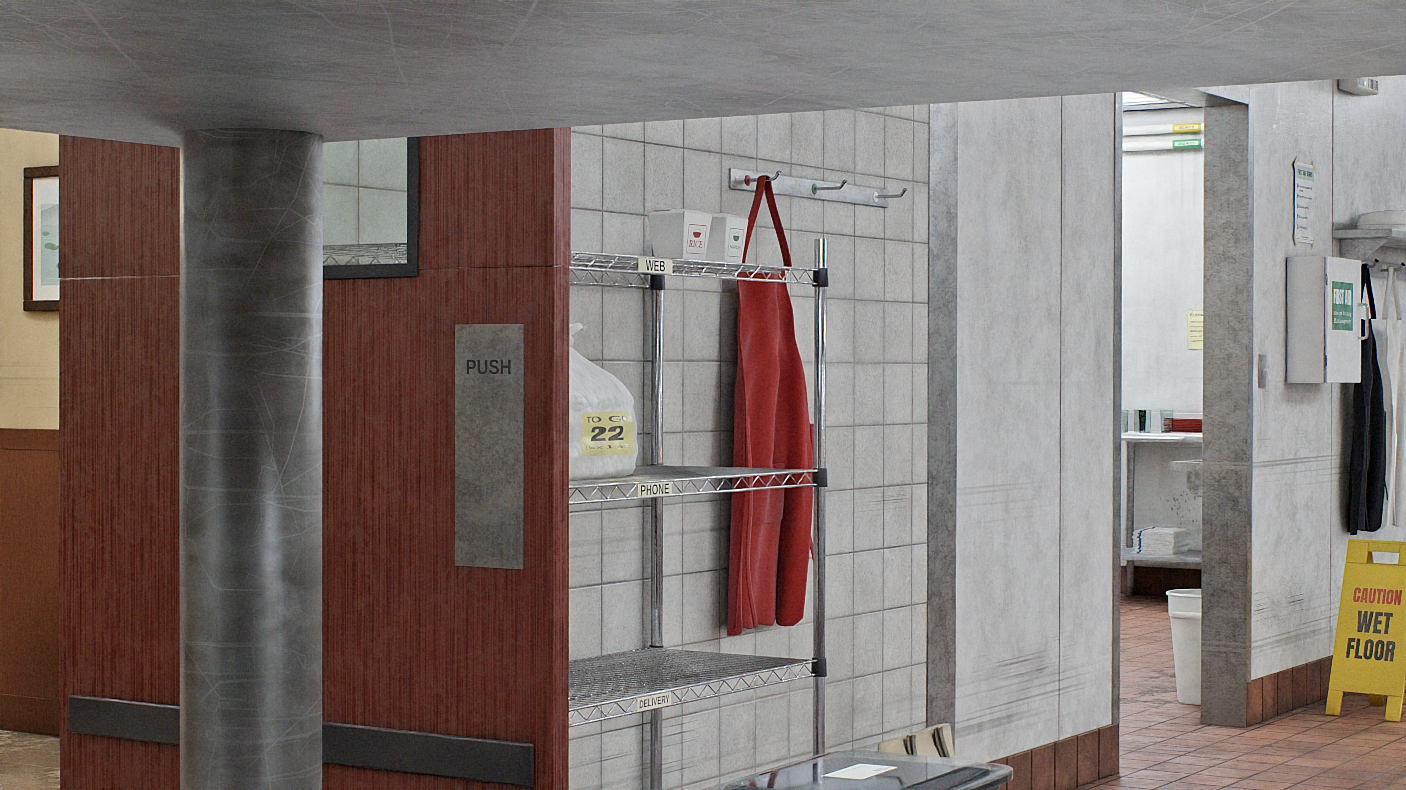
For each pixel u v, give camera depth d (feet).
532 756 10.985
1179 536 41.326
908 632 19.980
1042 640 22.224
